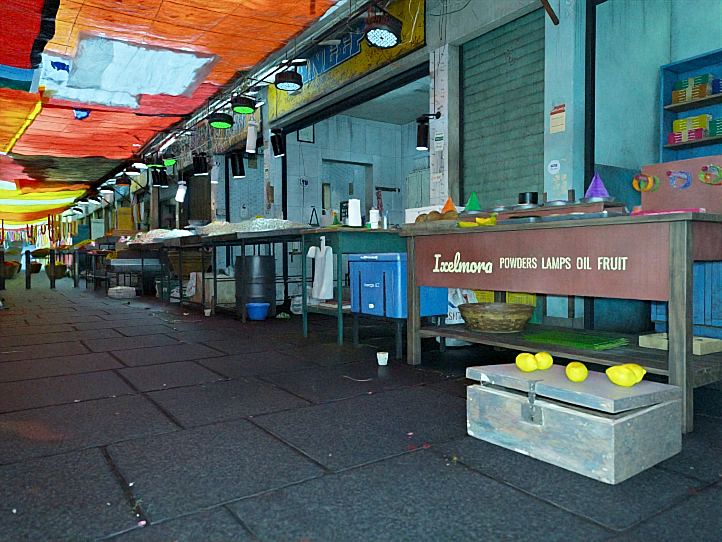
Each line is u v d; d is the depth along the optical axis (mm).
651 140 4193
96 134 8855
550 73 3741
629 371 1578
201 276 6212
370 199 8618
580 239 2104
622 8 3925
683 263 1781
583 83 3670
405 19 4976
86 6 4363
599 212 1997
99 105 7026
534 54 4041
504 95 4281
